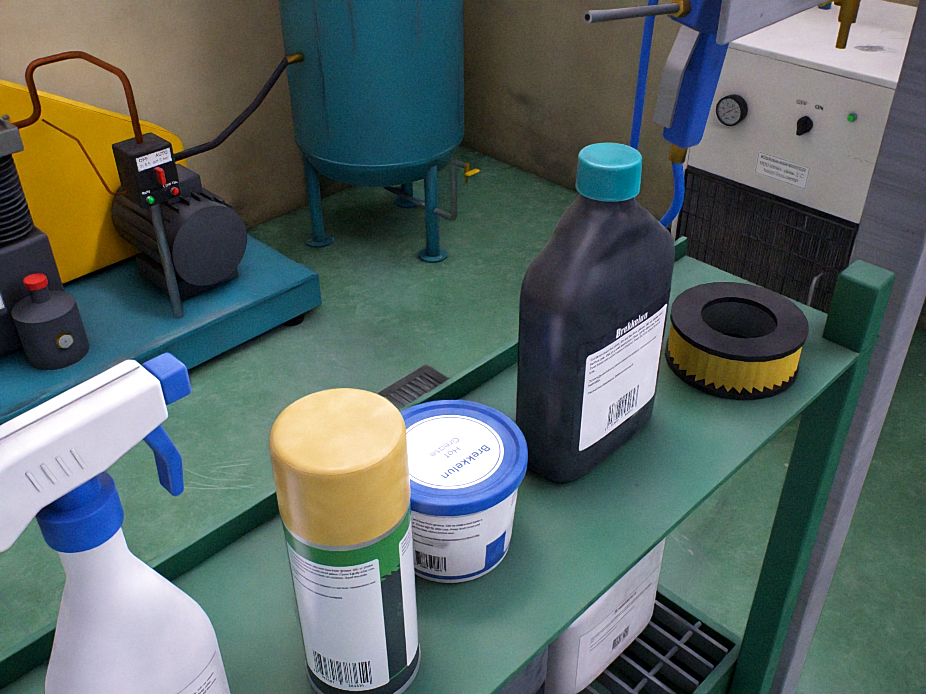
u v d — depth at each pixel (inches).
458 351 94.59
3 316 83.02
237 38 104.27
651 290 23.89
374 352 94.53
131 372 15.21
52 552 72.88
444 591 22.53
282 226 116.76
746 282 34.10
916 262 32.23
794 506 35.22
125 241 96.98
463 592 22.50
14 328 84.24
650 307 24.21
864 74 68.34
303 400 17.65
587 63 114.04
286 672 20.71
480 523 21.49
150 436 15.65
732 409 28.13
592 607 37.43
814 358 30.23
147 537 74.11
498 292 103.76
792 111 73.58
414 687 20.38
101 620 16.12
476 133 133.63
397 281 105.80
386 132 97.70
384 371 91.90
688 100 25.23
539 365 23.53
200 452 82.31
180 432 84.54
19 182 81.40
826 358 30.23
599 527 24.22
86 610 16.03
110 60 94.87
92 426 14.49
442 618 21.88
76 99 93.99
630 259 22.81
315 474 16.09
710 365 28.34
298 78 97.98
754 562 71.65
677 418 27.80
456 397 28.53
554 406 23.86
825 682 63.02
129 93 77.04
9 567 71.67
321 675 19.68
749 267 84.39
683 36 23.85
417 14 92.07
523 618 21.87
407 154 99.80
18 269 82.24
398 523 17.61
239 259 92.73
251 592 22.54
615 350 23.78
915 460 80.95
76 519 14.86
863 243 33.32
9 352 84.91
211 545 23.38
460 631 21.58
